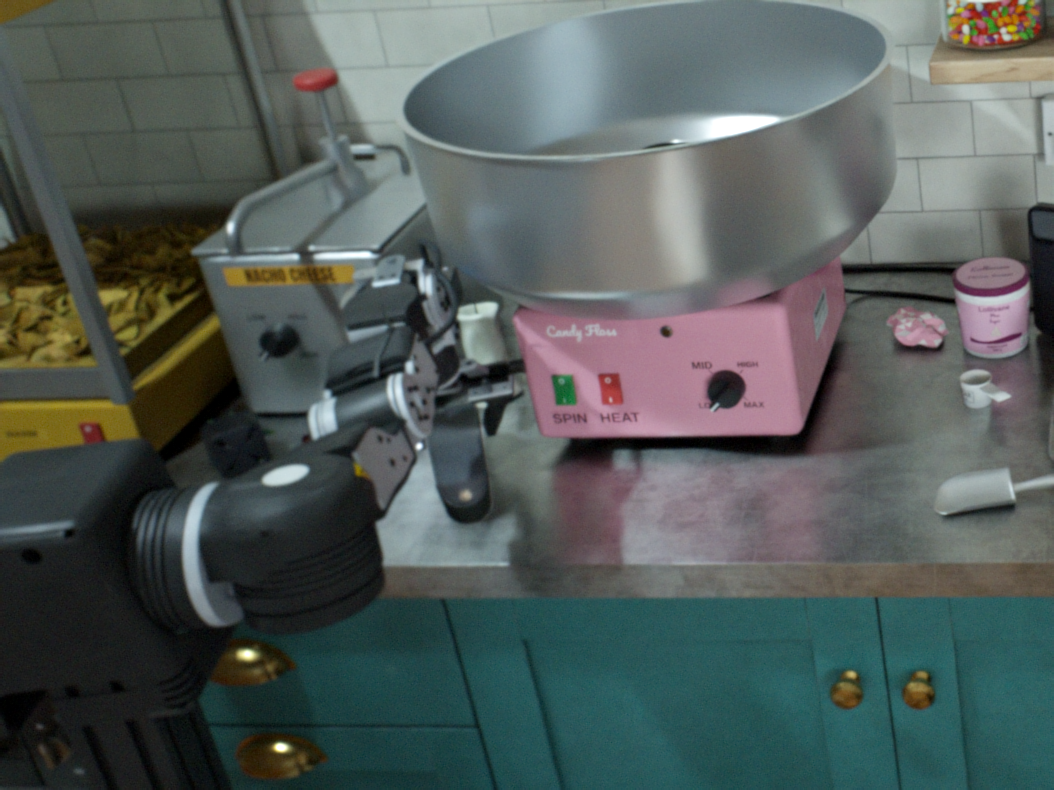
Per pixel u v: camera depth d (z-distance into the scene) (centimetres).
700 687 151.5
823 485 151.0
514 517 149.6
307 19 188.9
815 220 143.7
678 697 152.3
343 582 101.8
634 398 155.4
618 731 155.0
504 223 137.7
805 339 158.4
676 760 156.1
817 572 139.8
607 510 149.6
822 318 166.7
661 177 133.9
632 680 151.9
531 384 155.9
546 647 150.9
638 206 134.8
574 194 134.1
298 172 164.3
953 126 187.8
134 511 100.9
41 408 160.0
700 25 178.3
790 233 142.0
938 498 146.6
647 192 134.3
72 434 161.1
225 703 156.9
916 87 186.0
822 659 147.5
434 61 189.9
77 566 96.2
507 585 143.6
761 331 150.7
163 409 164.6
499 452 161.0
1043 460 152.3
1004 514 144.3
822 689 149.2
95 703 104.1
